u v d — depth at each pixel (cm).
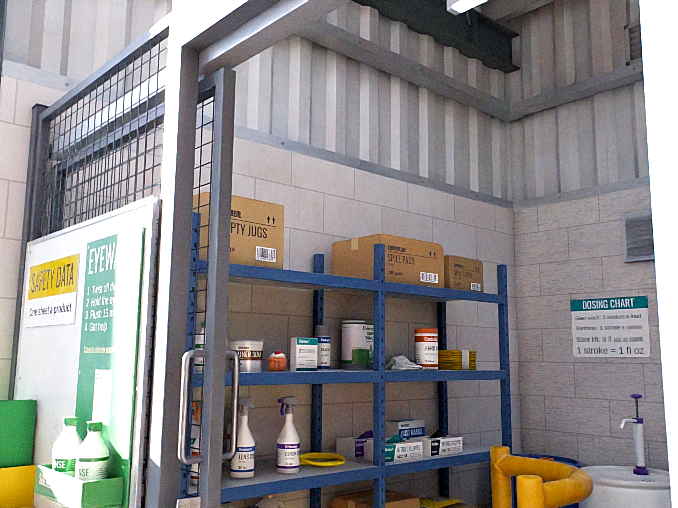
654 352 361.9
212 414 141.5
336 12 367.9
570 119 431.7
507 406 334.7
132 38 287.8
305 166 322.3
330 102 359.9
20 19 257.5
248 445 244.4
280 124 337.1
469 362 338.4
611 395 376.8
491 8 460.6
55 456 162.4
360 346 306.4
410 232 368.0
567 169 428.3
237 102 320.9
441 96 428.1
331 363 319.8
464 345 388.8
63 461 161.7
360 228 342.6
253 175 301.1
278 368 251.1
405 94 399.3
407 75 394.0
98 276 174.9
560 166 432.3
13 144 234.0
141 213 161.6
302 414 305.0
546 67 452.4
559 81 439.8
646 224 368.5
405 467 282.0
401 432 321.0
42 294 207.6
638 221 373.1
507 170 464.8
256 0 136.1
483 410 394.0
